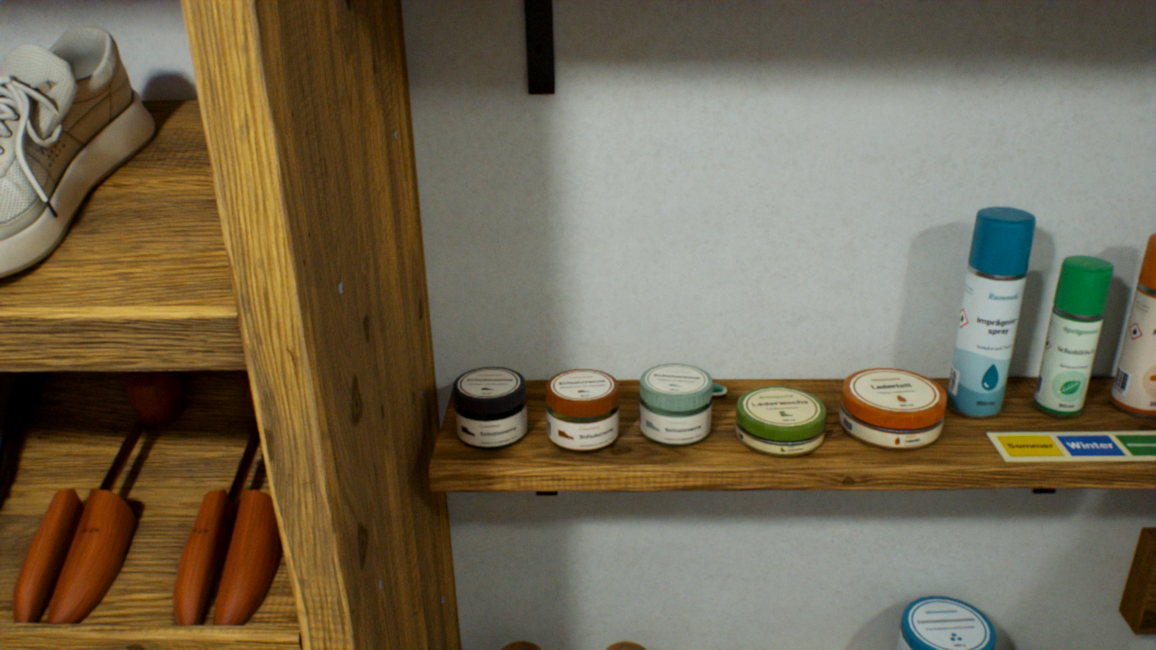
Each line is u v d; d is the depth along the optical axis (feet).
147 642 2.209
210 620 2.311
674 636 3.706
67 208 2.233
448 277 3.100
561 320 3.154
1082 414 2.948
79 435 2.822
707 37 2.764
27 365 1.937
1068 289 2.782
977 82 2.795
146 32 2.798
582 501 3.452
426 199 2.992
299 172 1.819
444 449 2.843
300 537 2.048
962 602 3.485
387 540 2.517
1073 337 2.815
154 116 2.690
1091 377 3.165
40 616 2.321
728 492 3.419
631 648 3.431
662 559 3.551
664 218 2.997
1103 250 3.000
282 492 2.001
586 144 2.905
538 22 2.740
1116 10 2.698
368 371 2.334
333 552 2.063
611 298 3.116
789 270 3.058
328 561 2.073
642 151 2.910
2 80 2.177
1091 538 3.464
